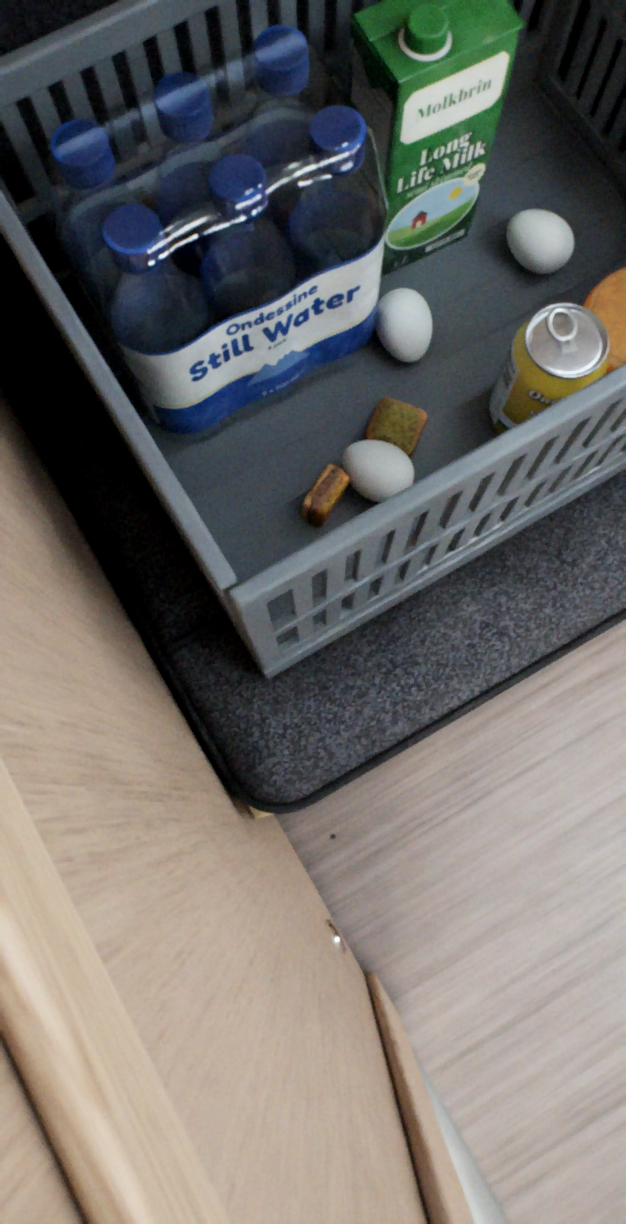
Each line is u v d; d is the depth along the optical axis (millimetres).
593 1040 977
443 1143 584
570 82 683
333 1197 257
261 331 543
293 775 610
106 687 373
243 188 450
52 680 279
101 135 458
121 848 245
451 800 1041
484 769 1050
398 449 606
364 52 510
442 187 606
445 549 559
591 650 1084
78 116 510
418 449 645
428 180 591
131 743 356
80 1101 117
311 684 615
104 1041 132
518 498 543
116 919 203
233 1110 208
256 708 613
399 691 616
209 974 262
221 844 448
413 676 619
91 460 660
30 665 261
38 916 134
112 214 447
